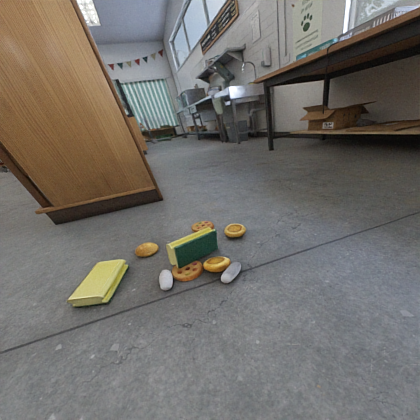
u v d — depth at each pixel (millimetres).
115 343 414
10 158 899
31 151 879
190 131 5903
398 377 301
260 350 363
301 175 1257
